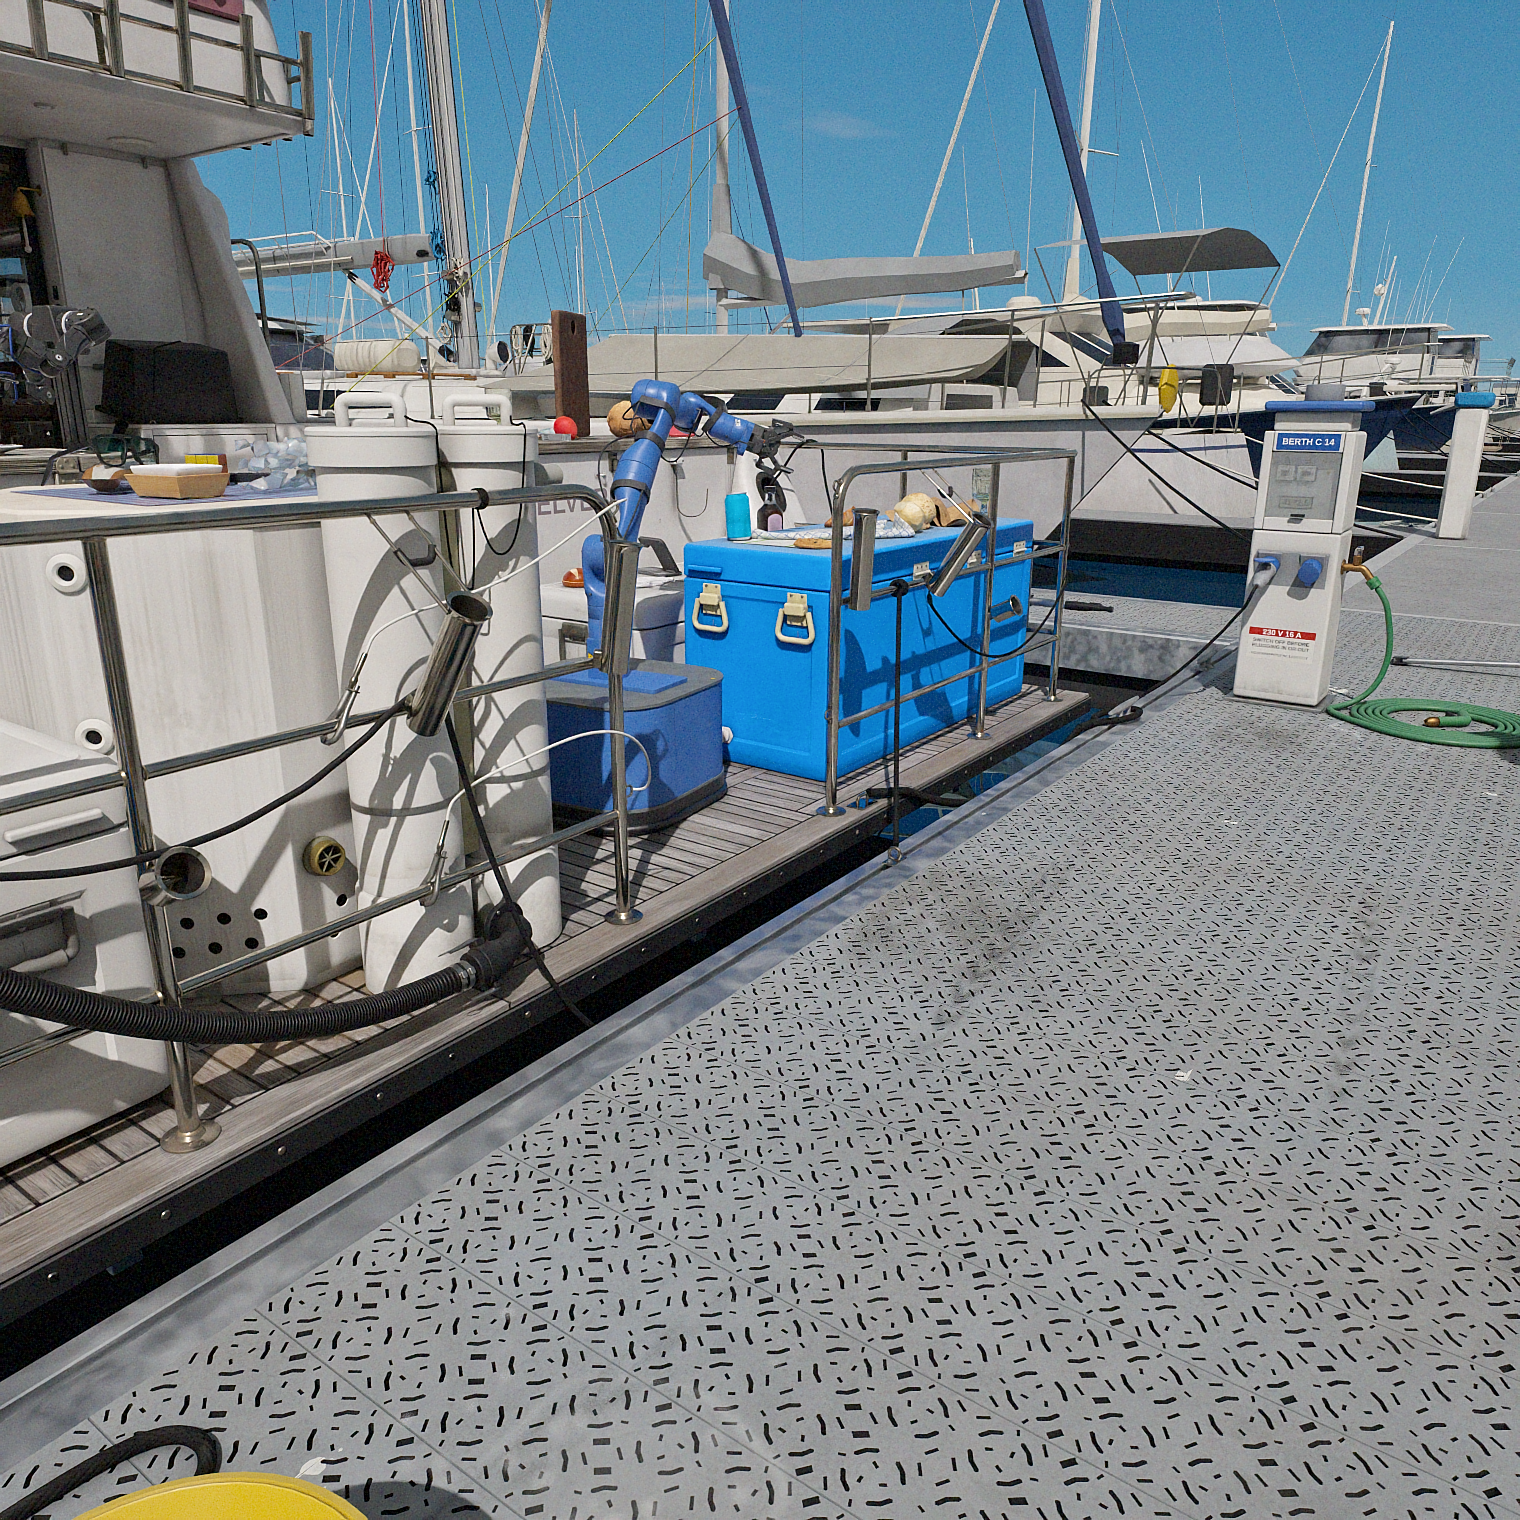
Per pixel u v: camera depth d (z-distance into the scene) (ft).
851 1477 3.385
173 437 16.432
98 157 16.468
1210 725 11.462
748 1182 4.677
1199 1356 3.824
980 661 10.796
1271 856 8.128
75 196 16.315
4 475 7.512
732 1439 3.513
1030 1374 3.766
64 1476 3.319
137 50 13.619
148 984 5.019
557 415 12.539
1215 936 6.904
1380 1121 5.092
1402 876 7.771
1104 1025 5.874
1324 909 7.251
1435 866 7.944
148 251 17.232
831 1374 3.745
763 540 10.053
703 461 13.290
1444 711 11.982
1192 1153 4.867
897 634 9.017
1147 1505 3.303
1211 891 7.514
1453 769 10.094
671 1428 3.545
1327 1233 4.398
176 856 4.433
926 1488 3.352
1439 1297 4.083
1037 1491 3.344
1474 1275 4.188
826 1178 4.698
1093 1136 4.977
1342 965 6.531
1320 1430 3.549
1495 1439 3.520
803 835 8.463
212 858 5.908
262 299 20.075
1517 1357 3.826
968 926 6.989
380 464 5.274
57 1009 4.211
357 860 5.994
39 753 4.861
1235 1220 4.466
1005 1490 3.347
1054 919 7.091
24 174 16.127
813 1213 4.493
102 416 16.877
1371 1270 4.210
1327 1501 3.318
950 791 11.018
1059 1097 5.258
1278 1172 4.748
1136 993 6.197
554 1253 4.275
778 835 8.460
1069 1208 4.531
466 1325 3.938
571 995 6.434
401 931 5.936
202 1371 3.745
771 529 11.916
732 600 9.767
